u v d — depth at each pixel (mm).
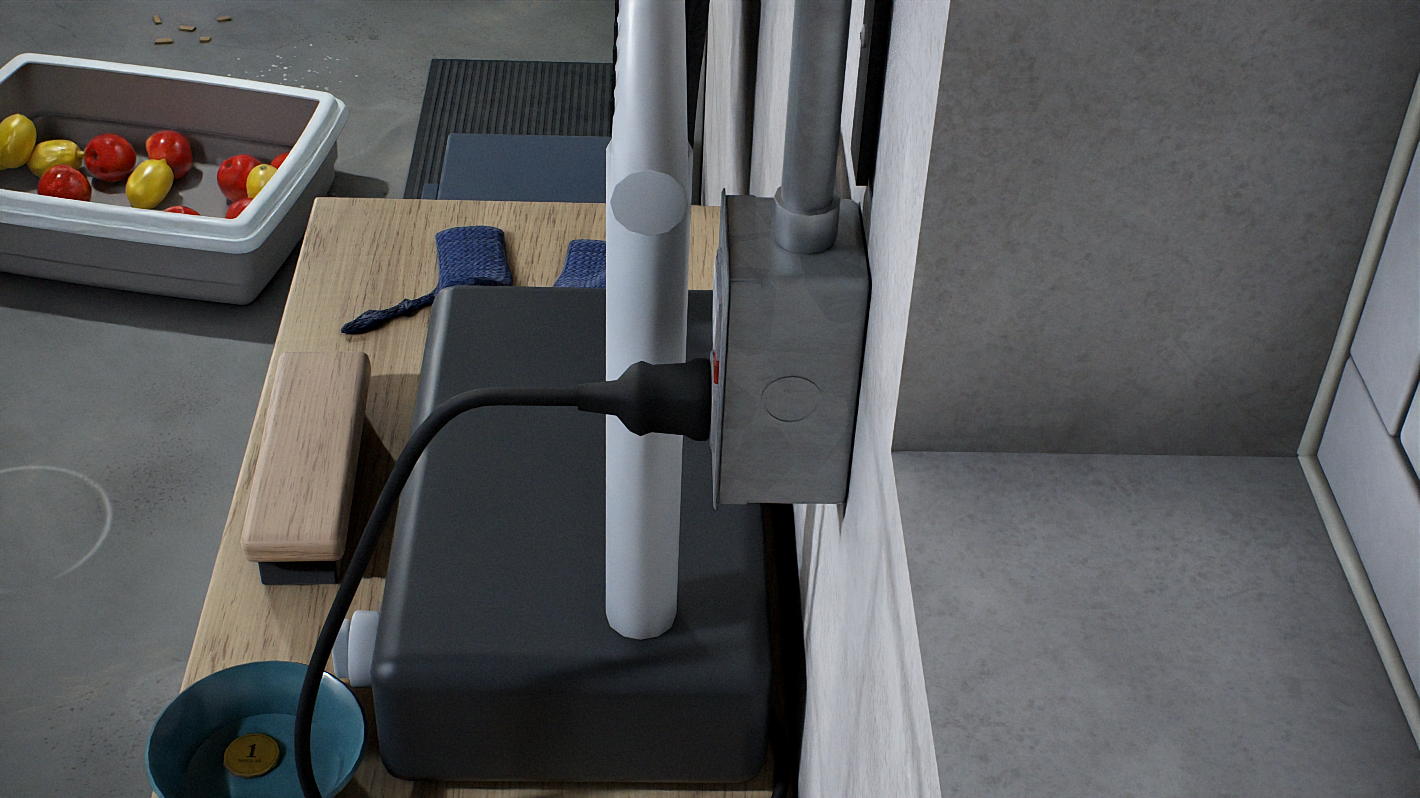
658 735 821
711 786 858
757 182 1237
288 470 958
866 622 610
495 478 892
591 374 959
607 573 803
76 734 2036
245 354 2577
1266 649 499
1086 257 514
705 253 1199
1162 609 510
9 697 2073
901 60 548
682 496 888
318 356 1033
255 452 1028
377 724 824
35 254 2643
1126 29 469
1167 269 517
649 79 681
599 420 930
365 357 1037
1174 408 550
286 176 2656
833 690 708
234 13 3359
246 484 1007
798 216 609
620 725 816
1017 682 486
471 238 1185
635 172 633
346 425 988
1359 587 514
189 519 2312
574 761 831
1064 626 503
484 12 3402
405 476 688
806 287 608
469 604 825
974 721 475
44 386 2504
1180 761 467
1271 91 481
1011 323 528
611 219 680
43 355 2556
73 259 2635
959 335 530
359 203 1228
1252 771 466
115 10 3348
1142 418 552
